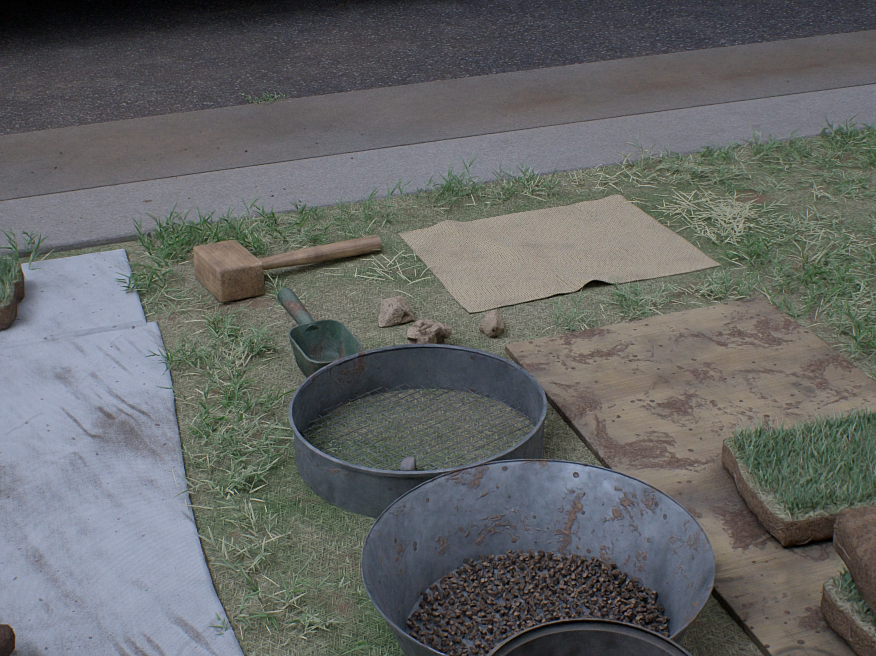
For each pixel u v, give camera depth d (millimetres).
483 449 1681
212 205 2416
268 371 1879
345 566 1474
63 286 2138
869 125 2707
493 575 1449
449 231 2297
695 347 1881
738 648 1334
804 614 1359
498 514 1472
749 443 1574
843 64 3168
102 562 1483
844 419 1603
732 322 1947
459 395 1804
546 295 2064
